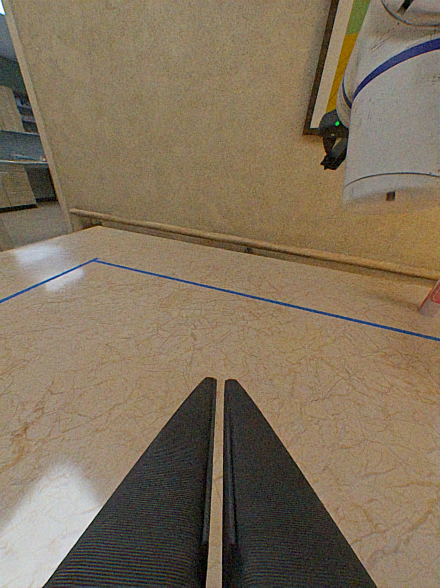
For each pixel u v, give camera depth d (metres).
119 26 0.854
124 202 1.224
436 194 0.197
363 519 0.202
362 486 0.223
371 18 0.205
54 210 4.752
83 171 1.224
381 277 0.944
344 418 0.283
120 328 0.402
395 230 0.849
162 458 0.052
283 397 0.303
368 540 0.190
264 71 0.768
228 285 0.573
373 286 0.625
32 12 0.939
